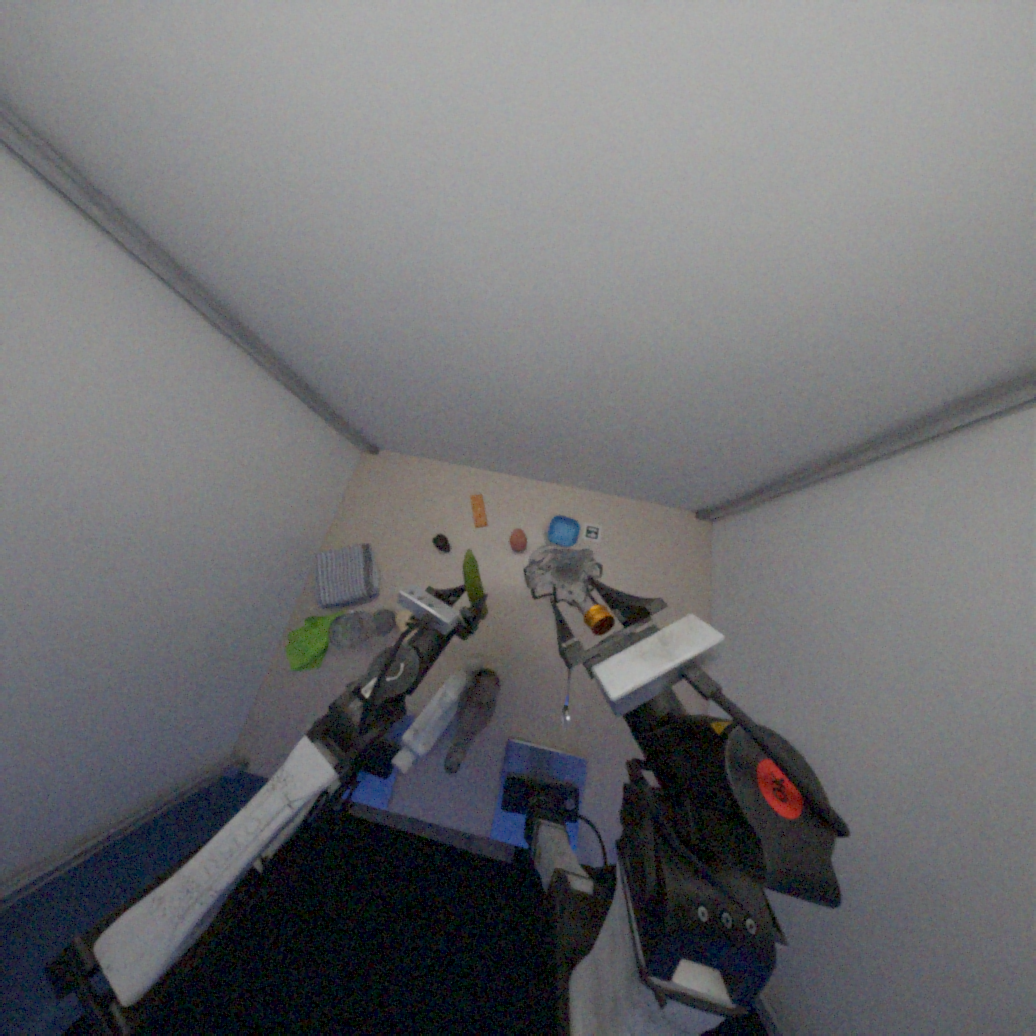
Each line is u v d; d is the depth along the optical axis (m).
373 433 0.727
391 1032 1.136
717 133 0.179
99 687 0.387
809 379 0.328
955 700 0.290
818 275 0.236
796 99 0.163
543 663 0.660
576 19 0.154
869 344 0.279
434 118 0.198
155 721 0.459
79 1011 0.642
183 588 0.459
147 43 0.193
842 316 0.261
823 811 0.112
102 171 0.275
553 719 0.627
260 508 0.556
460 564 0.726
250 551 0.554
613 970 0.179
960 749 0.281
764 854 0.111
